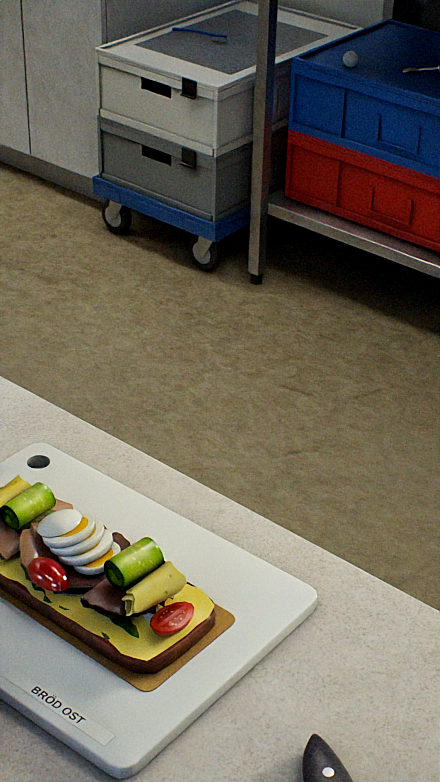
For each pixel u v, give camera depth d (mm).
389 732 862
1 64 3588
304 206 3159
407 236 2990
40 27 3422
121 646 886
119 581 909
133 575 900
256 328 3096
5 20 3501
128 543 961
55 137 3568
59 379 2890
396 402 2843
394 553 2419
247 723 866
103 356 2975
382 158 2944
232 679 889
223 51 3227
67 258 3373
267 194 3150
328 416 2792
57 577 914
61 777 825
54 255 3385
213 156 3103
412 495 2567
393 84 2879
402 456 2676
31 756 839
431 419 2791
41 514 987
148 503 1041
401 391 2881
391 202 2988
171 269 3335
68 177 3711
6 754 840
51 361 2952
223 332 3077
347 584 984
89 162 3519
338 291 3257
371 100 2905
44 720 851
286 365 2960
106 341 3030
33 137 3629
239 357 2985
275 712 875
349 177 3038
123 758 824
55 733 849
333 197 3094
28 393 1192
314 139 3049
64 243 3443
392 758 844
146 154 3498
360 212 3060
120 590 907
